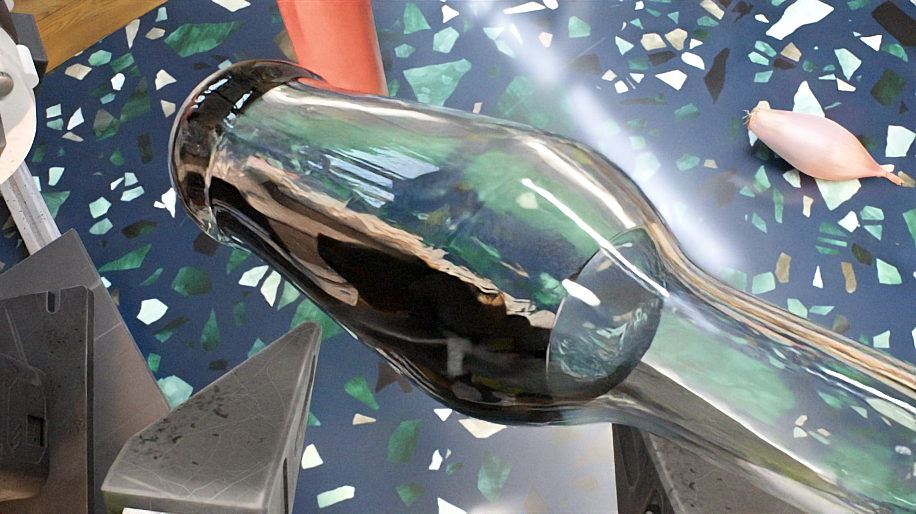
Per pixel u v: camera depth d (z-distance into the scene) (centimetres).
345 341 47.1
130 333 45.4
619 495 15.0
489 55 55.1
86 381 42.9
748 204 49.9
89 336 44.2
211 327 47.7
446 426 44.9
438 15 56.7
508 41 55.5
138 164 52.4
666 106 53.0
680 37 55.3
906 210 49.4
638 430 14.3
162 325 47.8
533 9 56.6
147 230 50.4
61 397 42.5
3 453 36.7
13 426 38.2
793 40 55.1
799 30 55.4
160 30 57.0
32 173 52.5
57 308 45.6
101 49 56.6
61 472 40.8
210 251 49.7
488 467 43.9
